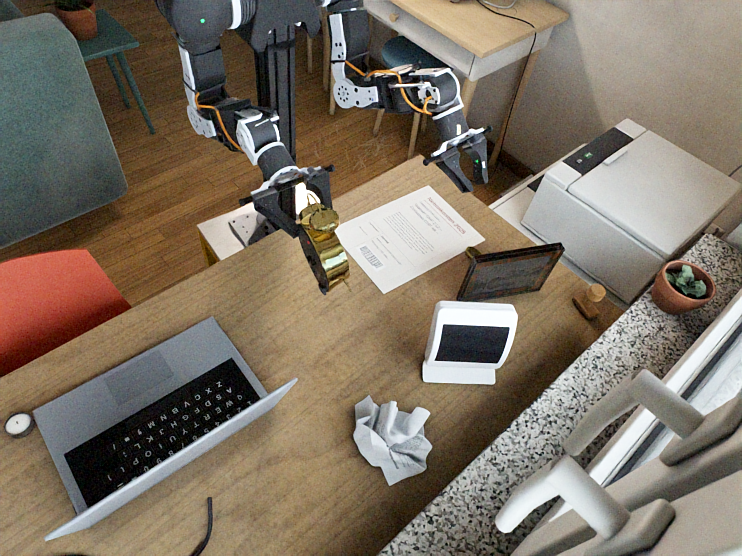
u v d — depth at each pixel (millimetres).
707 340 833
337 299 1078
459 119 972
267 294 1070
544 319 1098
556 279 1167
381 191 1284
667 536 276
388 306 1080
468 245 1202
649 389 366
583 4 1915
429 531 724
